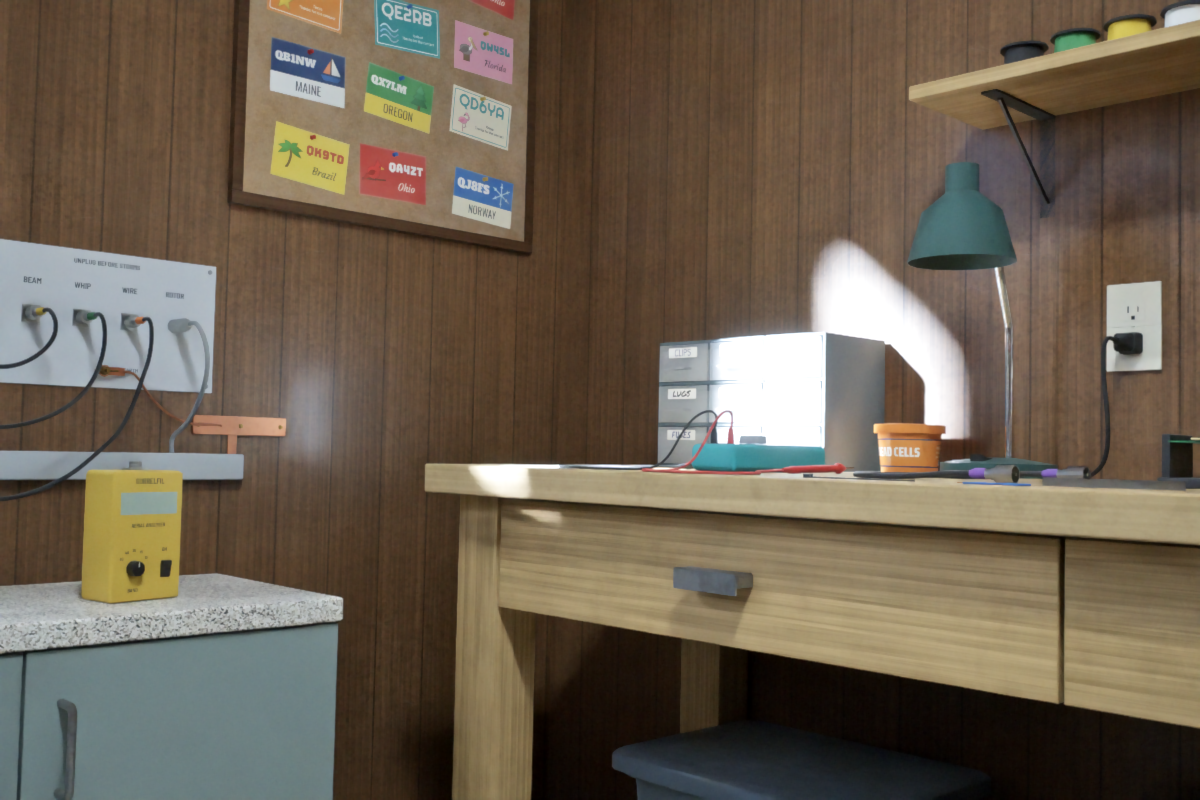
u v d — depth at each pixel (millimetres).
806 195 1963
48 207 1711
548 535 1540
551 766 2343
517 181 2307
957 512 1079
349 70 2050
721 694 1930
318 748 1569
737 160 2073
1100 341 1594
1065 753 1602
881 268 1852
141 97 1809
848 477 1320
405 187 2125
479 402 2249
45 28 1713
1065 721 1604
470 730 1634
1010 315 1607
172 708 1433
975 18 1750
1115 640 1014
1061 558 1055
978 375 1719
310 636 1564
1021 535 1079
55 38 1722
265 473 1940
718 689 1928
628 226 2259
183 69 1855
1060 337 1634
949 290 1759
